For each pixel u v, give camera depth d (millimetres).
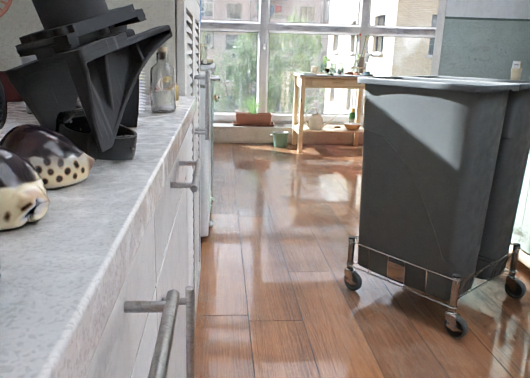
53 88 460
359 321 1868
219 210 3119
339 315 1907
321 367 1587
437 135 1696
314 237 2707
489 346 1730
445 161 1691
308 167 4361
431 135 1712
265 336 1751
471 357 1663
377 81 1825
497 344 1744
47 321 185
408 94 1752
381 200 1924
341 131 4967
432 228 1776
